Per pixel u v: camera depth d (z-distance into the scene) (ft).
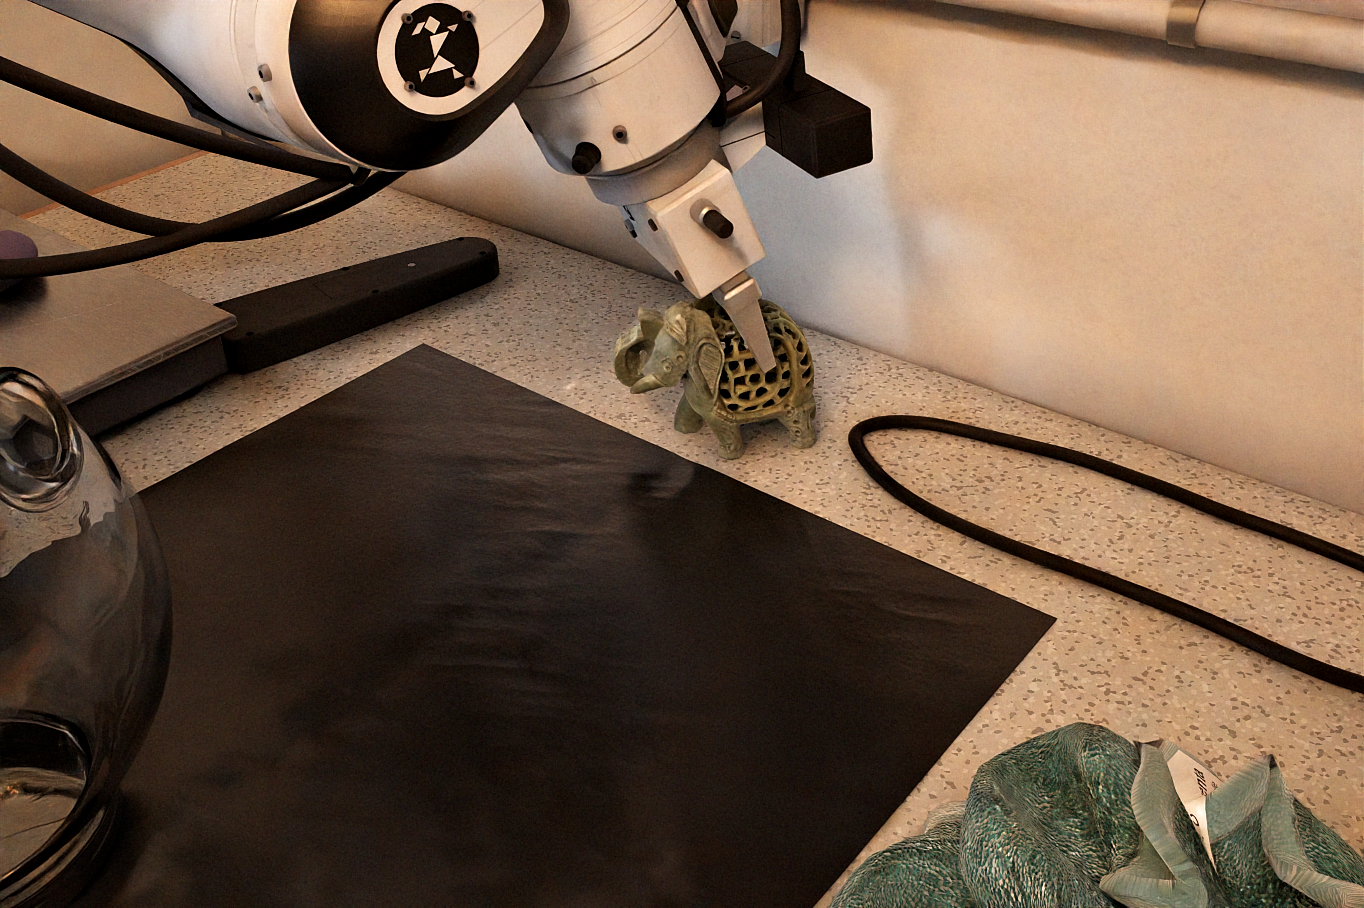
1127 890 1.335
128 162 3.529
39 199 3.373
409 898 1.548
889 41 2.285
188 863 1.594
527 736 1.754
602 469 2.267
